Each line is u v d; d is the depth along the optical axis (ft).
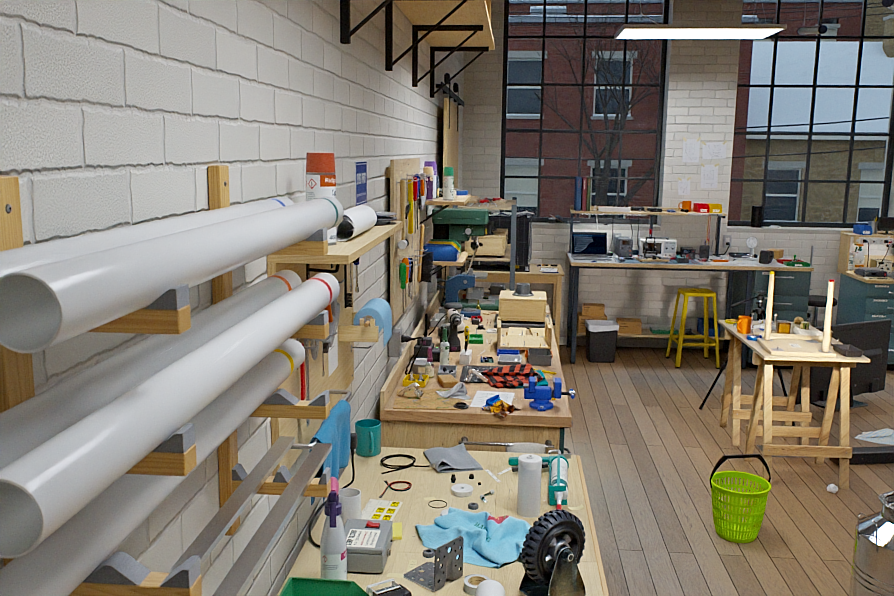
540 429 9.885
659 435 18.017
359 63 8.641
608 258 23.907
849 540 13.221
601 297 26.000
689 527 13.614
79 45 3.130
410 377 10.992
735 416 17.406
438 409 9.965
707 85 24.659
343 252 5.623
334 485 5.645
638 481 15.489
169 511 4.078
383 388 10.012
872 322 20.329
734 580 11.942
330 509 5.632
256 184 5.312
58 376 3.044
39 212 2.895
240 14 4.923
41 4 2.874
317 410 4.652
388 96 10.636
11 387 2.638
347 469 8.081
